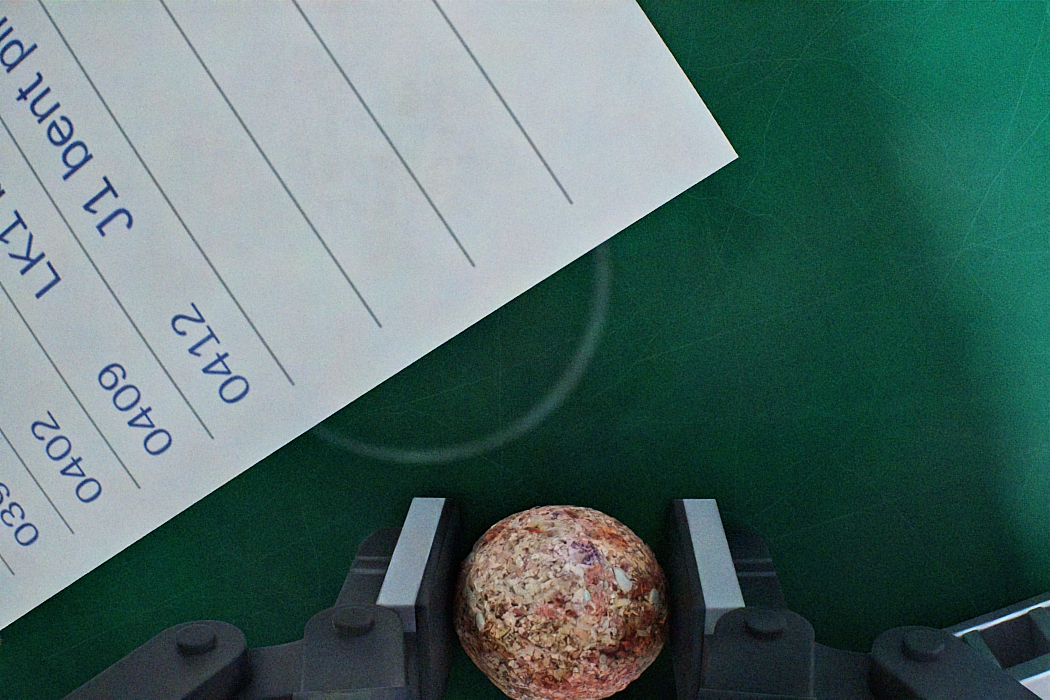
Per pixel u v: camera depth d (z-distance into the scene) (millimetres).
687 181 158
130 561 180
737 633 122
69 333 171
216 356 170
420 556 144
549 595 143
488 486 171
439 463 171
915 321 160
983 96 151
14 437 176
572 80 156
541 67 156
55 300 170
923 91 152
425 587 136
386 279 165
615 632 143
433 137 159
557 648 142
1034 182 153
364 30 156
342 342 167
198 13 157
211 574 179
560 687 144
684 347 164
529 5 154
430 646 134
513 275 163
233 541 178
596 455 169
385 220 163
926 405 163
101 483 177
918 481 166
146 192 165
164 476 175
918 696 107
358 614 124
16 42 160
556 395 167
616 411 167
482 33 155
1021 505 165
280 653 127
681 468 168
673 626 156
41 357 172
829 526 168
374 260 164
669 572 165
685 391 165
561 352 166
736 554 152
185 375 171
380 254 164
